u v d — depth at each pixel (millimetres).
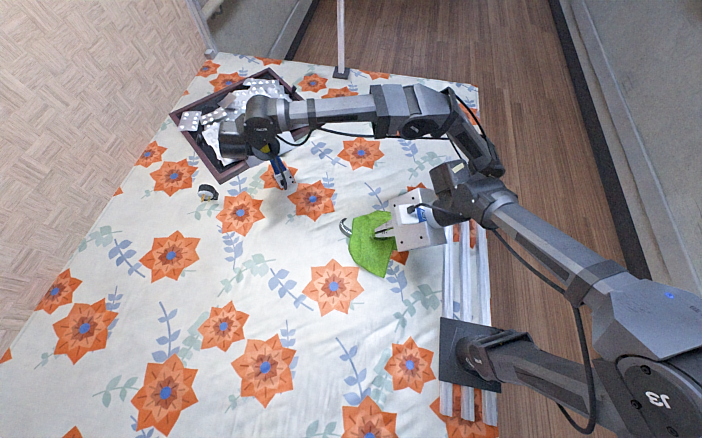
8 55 515
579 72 2213
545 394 338
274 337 607
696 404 178
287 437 526
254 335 608
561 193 1756
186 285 658
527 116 2078
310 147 864
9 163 542
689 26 1434
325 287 660
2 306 569
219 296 647
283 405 549
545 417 1205
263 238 717
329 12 2727
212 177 805
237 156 514
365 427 534
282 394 558
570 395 300
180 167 821
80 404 546
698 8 1405
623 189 1646
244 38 1589
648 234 1455
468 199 397
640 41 1708
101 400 549
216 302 640
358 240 698
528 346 413
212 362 583
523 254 1559
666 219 1361
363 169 826
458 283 668
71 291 648
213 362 583
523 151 1916
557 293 1459
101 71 685
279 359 587
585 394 280
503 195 363
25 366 575
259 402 551
